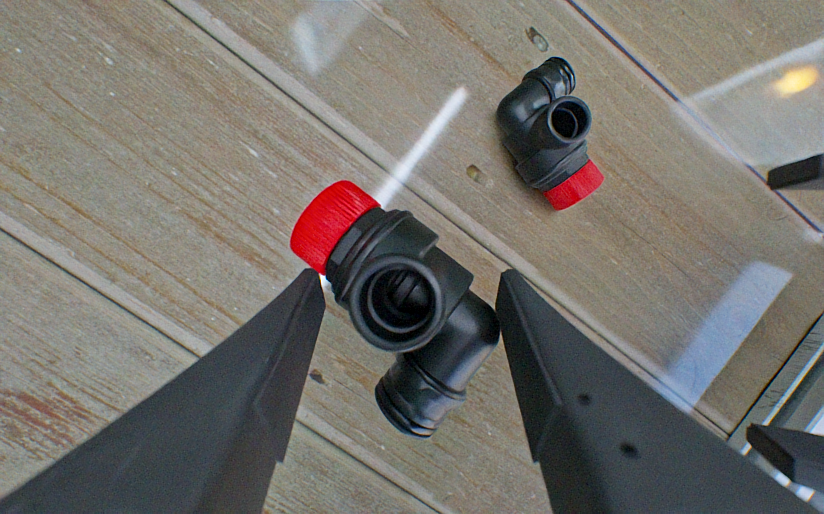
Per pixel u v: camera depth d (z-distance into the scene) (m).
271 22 0.183
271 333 0.077
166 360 0.190
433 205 0.198
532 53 0.197
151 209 0.184
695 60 0.206
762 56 0.210
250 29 0.182
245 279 0.191
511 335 0.091
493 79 0.196
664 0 0.202
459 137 0.197
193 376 0.066
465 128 0.196
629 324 0.214
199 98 0.182
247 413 0.061
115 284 0.185
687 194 0.212
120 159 0.181
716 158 0.212
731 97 0.210
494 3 0.193
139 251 0.185
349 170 0.192
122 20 0.176
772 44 0.210
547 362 0.071
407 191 0.196
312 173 0.190
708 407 0.224
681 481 0.050
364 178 0.193
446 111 0.195
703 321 0.219
